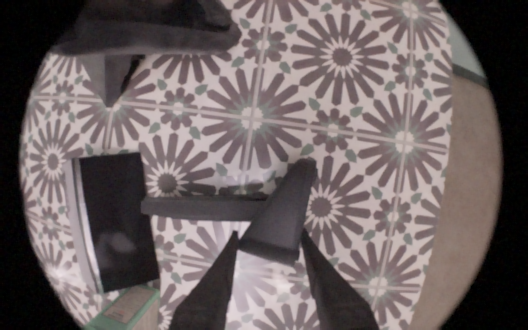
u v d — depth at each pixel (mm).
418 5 234
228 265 127
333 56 238
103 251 214
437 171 235
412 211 236
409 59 235
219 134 243
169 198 194
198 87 243
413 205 236
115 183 226
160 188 246
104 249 215
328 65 238
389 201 237
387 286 238
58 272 252
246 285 243
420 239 236
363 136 238
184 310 93
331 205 240
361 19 237
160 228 246
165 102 245
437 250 1070
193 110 244
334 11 238
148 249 239
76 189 207
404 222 237
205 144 244
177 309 93
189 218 188
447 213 1067
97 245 212
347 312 87
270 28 240
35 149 252
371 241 238
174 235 246
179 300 246
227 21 195
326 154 239
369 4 236
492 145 1052
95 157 217
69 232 250
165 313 247
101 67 192
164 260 246
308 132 240
